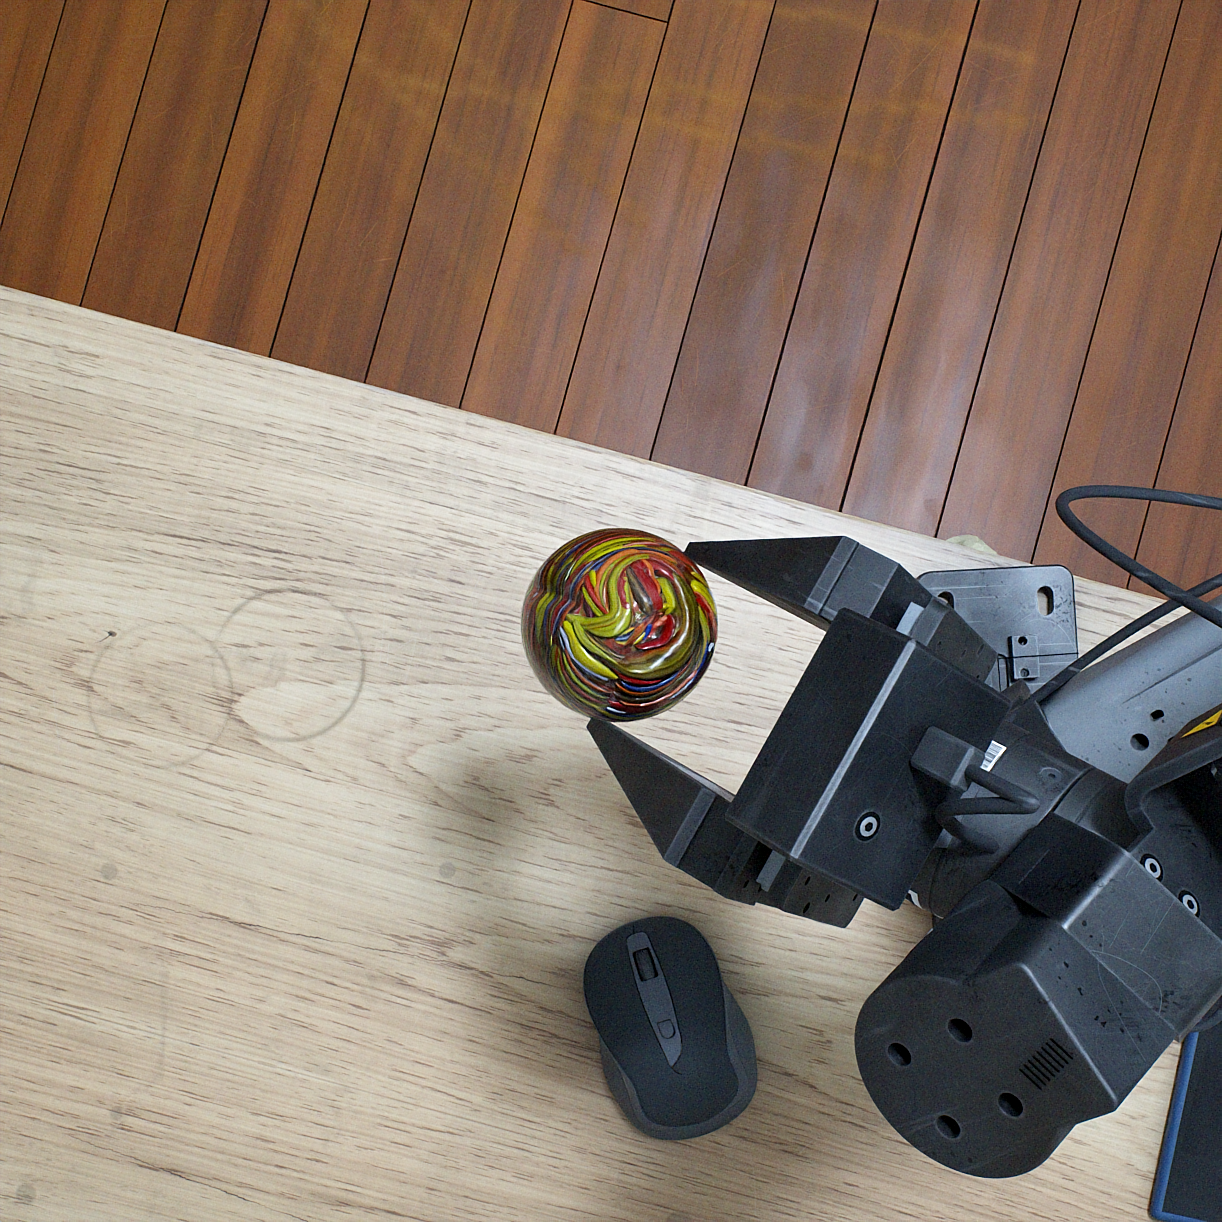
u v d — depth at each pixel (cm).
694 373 174.4
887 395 174.3
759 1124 97.8
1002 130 175.1
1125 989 52.2
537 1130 97.8
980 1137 53.3
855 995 98.0
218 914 98.1
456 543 98.7
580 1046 97.9
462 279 174.7
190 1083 97.8
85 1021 98.0
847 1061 97.9
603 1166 97.7
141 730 98.4
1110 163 175.0
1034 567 97.6
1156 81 175.2
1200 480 174.0
